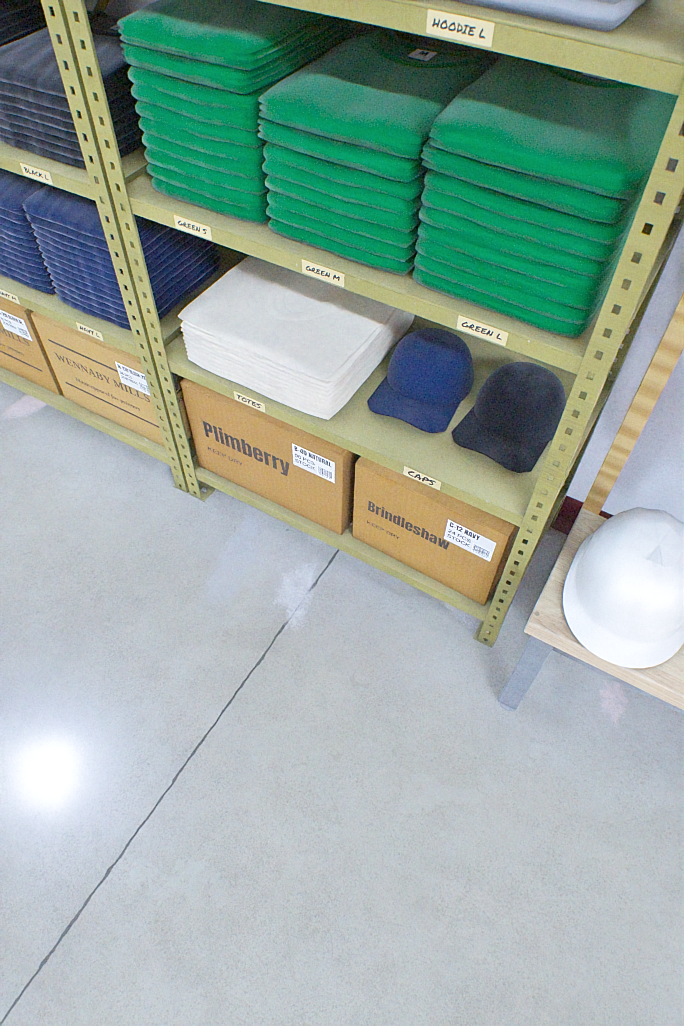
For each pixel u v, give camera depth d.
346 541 1.693
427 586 1.620
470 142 0.845
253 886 1.344
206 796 1.445
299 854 1.380
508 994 1.237
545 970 1.260
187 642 1.658
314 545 1.829
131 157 1.300
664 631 1.153
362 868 1.365
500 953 1.277
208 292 1.483
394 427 1.401
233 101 1.001
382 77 1.014
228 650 1.647
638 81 0.692
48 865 1.360
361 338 1.395
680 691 1.151
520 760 1.495
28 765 1.478
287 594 1.740
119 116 1.239
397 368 1.408
